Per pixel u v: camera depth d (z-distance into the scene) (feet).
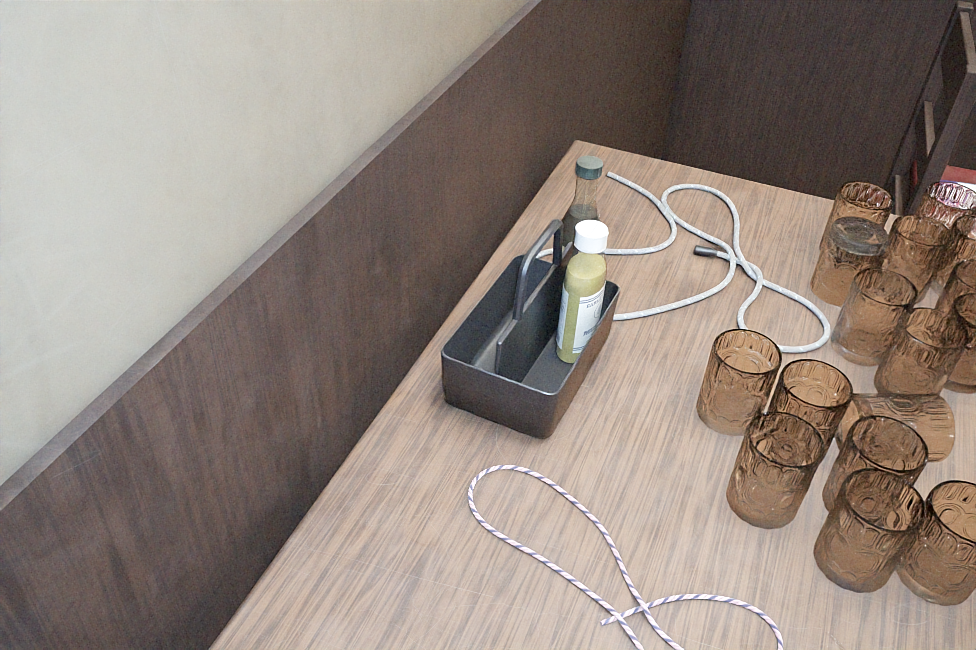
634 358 3.733
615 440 3.370
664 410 3.504
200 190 2.256
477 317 3.560
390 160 3.150
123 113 1.924
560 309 3.551
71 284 1.925
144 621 2.496
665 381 3.632
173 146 2.110
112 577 2.290
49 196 1.796
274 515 3.092
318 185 2.821
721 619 2.803
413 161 3.344
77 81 1.779
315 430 3.210
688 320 3.941
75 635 2.213
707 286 4.139
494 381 3.241
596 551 2.980
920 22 7.824
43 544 2.003
